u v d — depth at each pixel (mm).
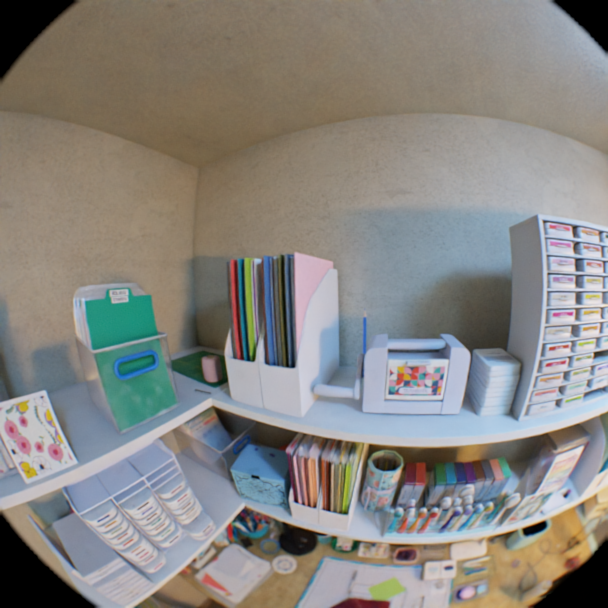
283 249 628
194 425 616
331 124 543
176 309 697
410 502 308
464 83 277
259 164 638
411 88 352
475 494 305
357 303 566
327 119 523
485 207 424
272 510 415
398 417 328
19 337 176
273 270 370
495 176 399
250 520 657
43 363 236
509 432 209
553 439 256
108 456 169
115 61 126
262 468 456
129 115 318
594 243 151
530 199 366
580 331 176
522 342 262
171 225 659
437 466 402
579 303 180
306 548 549
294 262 354
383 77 331
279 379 359
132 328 303
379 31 192
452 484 331
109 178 401
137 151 466
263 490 431
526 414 219
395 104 428
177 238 691
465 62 209
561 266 189
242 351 405
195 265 765
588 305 167
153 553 142
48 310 269
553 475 201
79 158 284
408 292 518
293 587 320
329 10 149
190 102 365
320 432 321
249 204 659
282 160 608
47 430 100
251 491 438
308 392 380
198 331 785
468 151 417
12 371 137
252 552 506
